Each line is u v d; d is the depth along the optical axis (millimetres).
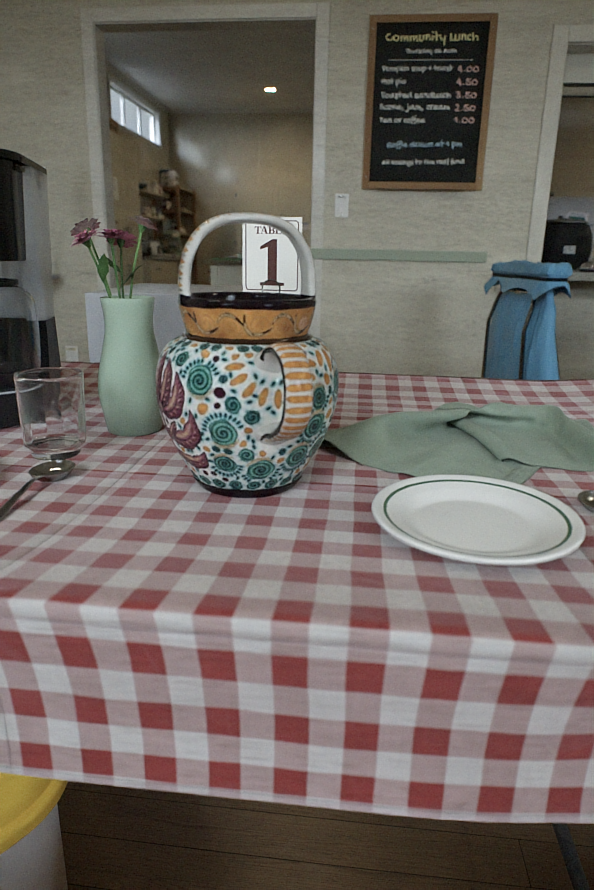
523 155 3005
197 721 410
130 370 737
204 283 9720
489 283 2583
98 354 1439
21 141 3249
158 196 8245
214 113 8987
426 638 344
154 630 368
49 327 881
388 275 3239
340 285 3282
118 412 751
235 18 2960
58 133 3217
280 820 1061
